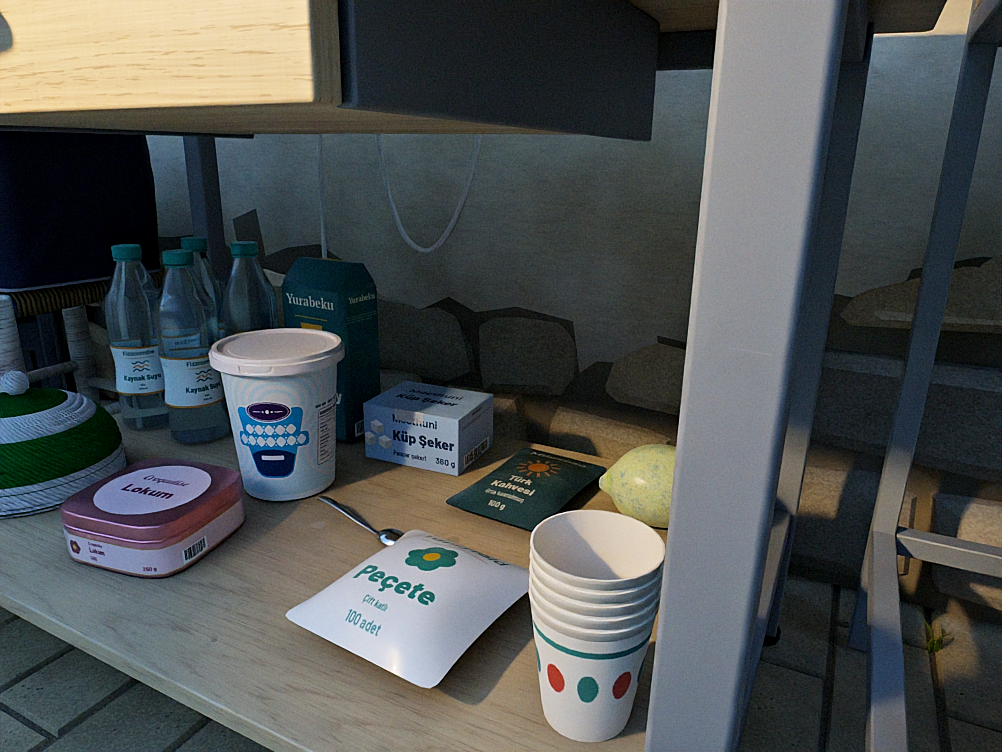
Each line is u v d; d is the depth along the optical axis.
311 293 0.729
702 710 0.232
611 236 0.813
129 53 0.269
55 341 1.258
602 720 0.372
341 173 0.974
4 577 0.511
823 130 0.171
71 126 0.575
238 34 0.243
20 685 0.638
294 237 1.047
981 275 0.663
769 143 0.176
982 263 0.659
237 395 0.600
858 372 0.737
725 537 0.211
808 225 0.178
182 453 0.733
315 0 0.229
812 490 0.795
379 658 0.403
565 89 0.416
